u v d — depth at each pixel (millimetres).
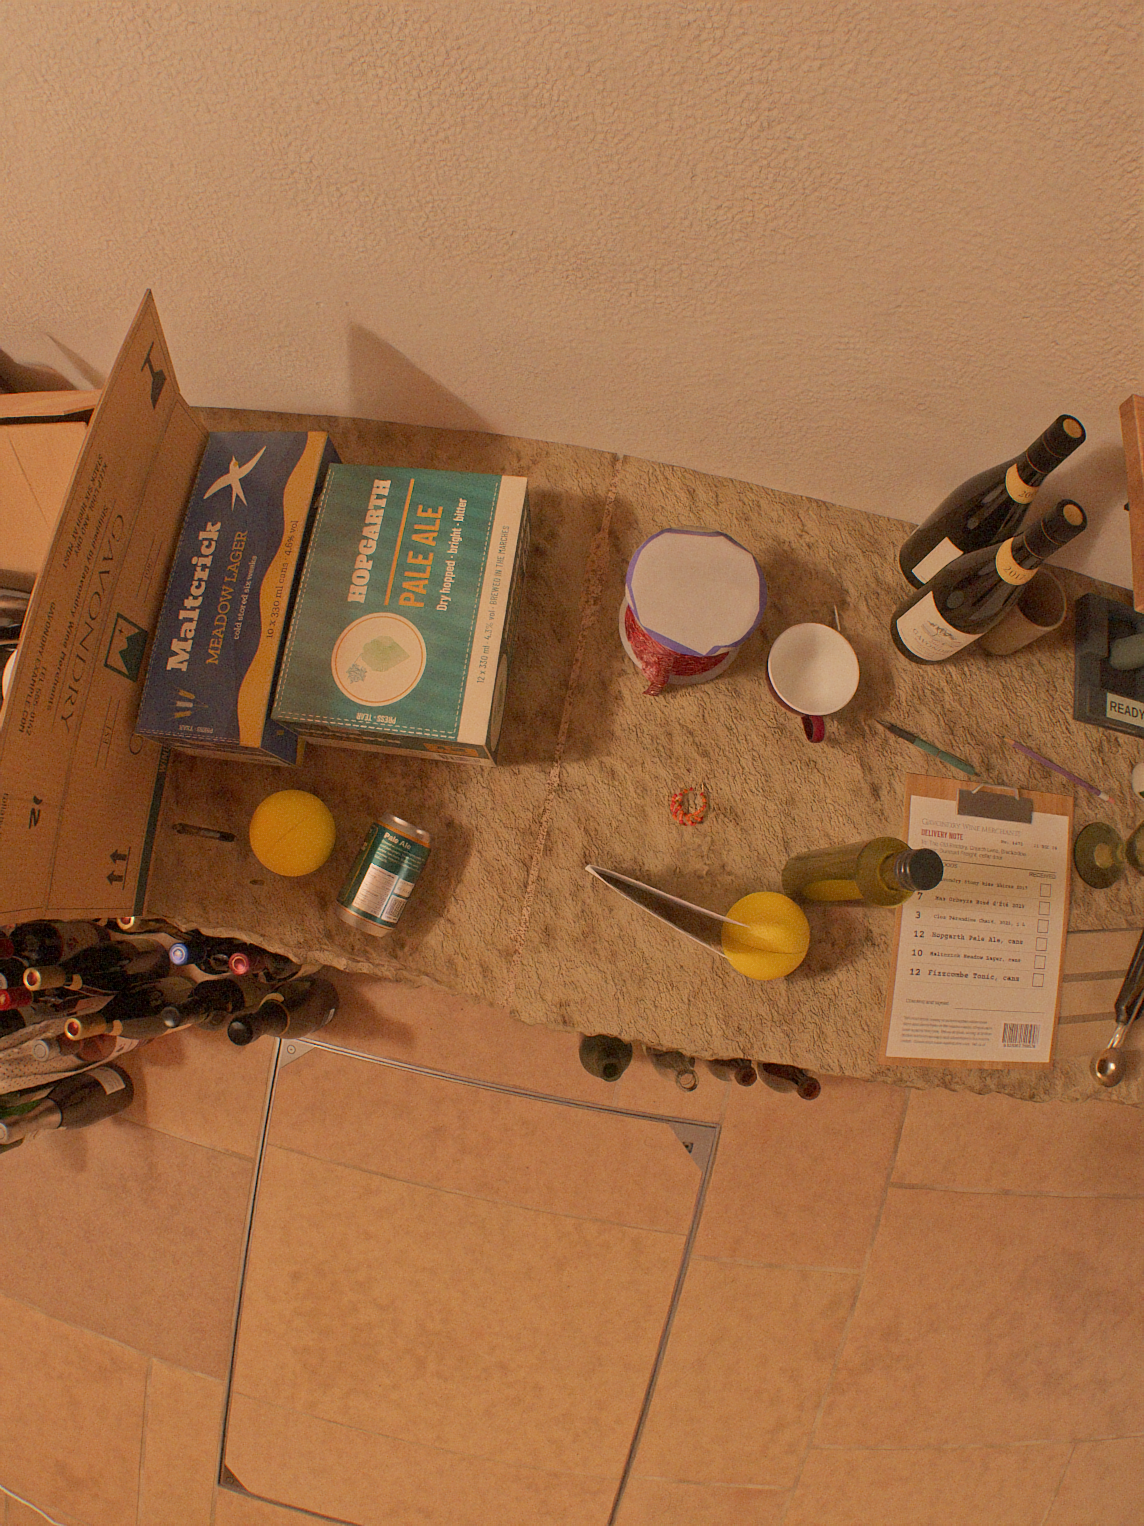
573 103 413
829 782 800
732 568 729
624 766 805
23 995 940
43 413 524
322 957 804
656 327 634
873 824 792
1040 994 753
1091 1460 1033
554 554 842
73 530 516
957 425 654
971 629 695
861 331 572
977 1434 1057
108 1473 1047
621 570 838
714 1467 1063
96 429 508
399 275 614
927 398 630
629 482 855
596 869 708
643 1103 1174
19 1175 1146
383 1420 1081
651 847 791
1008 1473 1039
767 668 766
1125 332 469
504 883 785
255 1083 1181
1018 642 772
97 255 601
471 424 853
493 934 779
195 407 881
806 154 417
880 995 763
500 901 783
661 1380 1095
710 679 818
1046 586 752
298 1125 1169
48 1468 1043
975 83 327
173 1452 1061
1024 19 278
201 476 728
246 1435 1071
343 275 620
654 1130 1167
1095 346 496
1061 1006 755
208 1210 1144
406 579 707
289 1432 1074
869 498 823
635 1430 1077
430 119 438
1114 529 729
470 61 387
